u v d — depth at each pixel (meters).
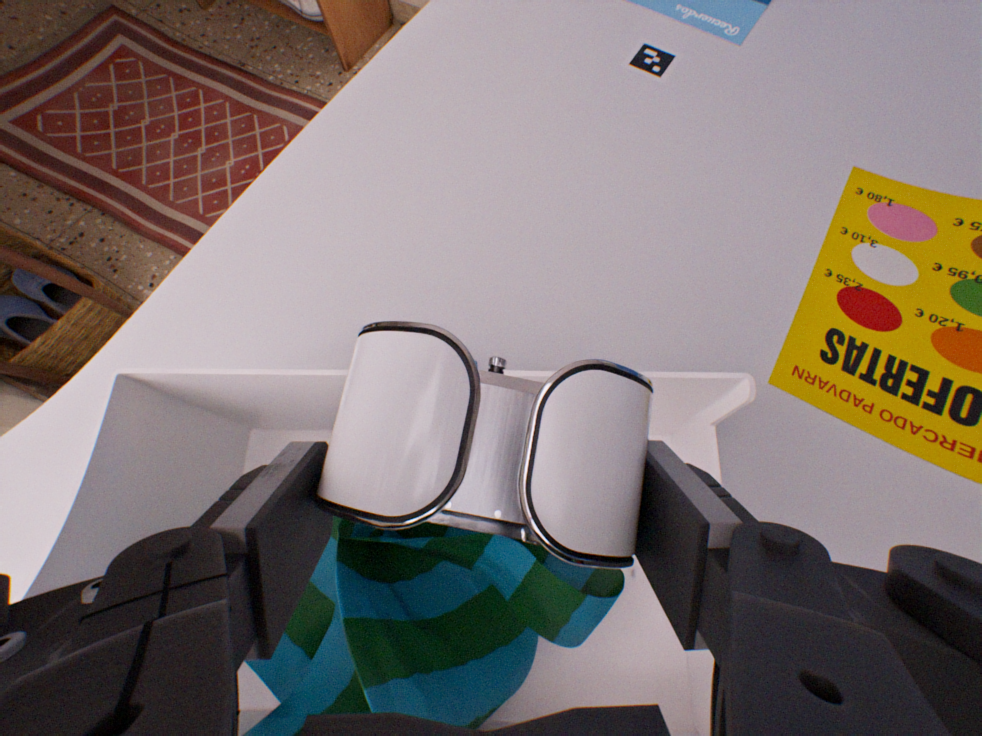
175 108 1.568
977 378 0.341
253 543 0.071
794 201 0.397
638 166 0.416
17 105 1.573
